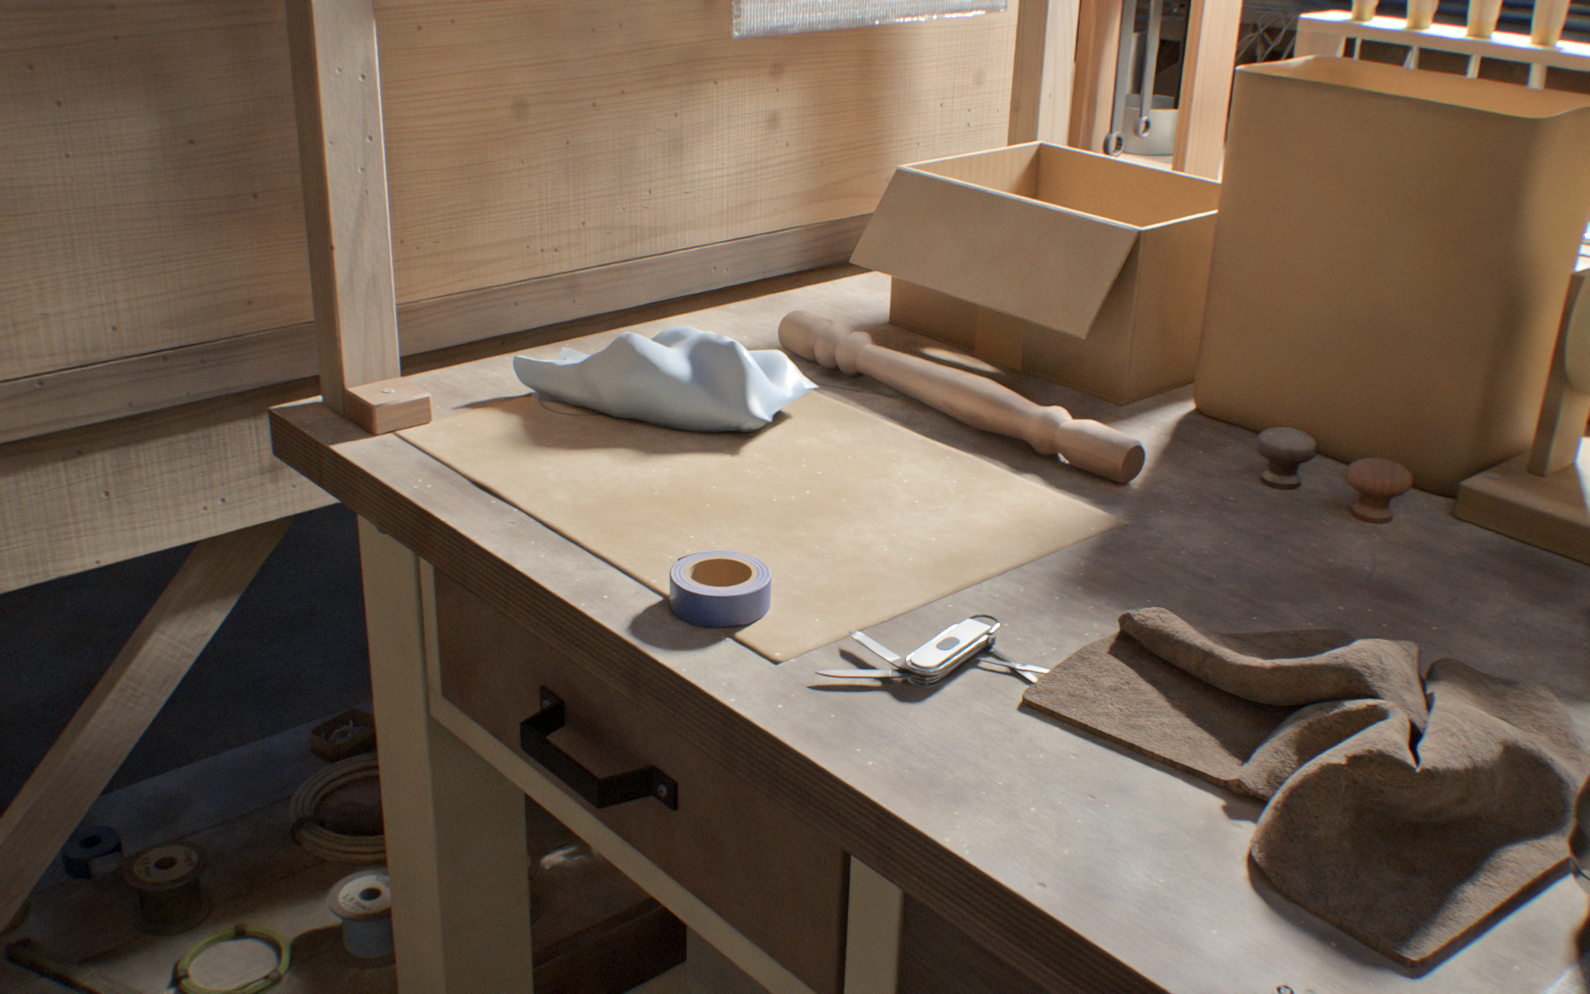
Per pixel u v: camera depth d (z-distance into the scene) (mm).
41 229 1039
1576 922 652
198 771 1822
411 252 1216
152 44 1047
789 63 1395
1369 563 949
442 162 1209
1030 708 792
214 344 1140
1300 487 1050
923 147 1532
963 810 712
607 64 1276
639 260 1359
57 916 1589
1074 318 1134
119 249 1075
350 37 1034
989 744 762
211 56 1074
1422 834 694
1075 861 681
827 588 903
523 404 1152
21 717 2286
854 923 827
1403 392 1042
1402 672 750
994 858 681
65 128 1029
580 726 992
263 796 1781
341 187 1062
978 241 1211
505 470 1042
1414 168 999
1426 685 776
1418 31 1414
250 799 1775
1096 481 1051
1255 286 1106
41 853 1225
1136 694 798
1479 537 986
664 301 1407
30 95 1009
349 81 1043
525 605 918
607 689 956
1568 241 1017
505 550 937
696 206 1378
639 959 1658
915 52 1487
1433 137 986
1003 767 744
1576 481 1008
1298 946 634
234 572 1256
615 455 1069
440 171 1210
